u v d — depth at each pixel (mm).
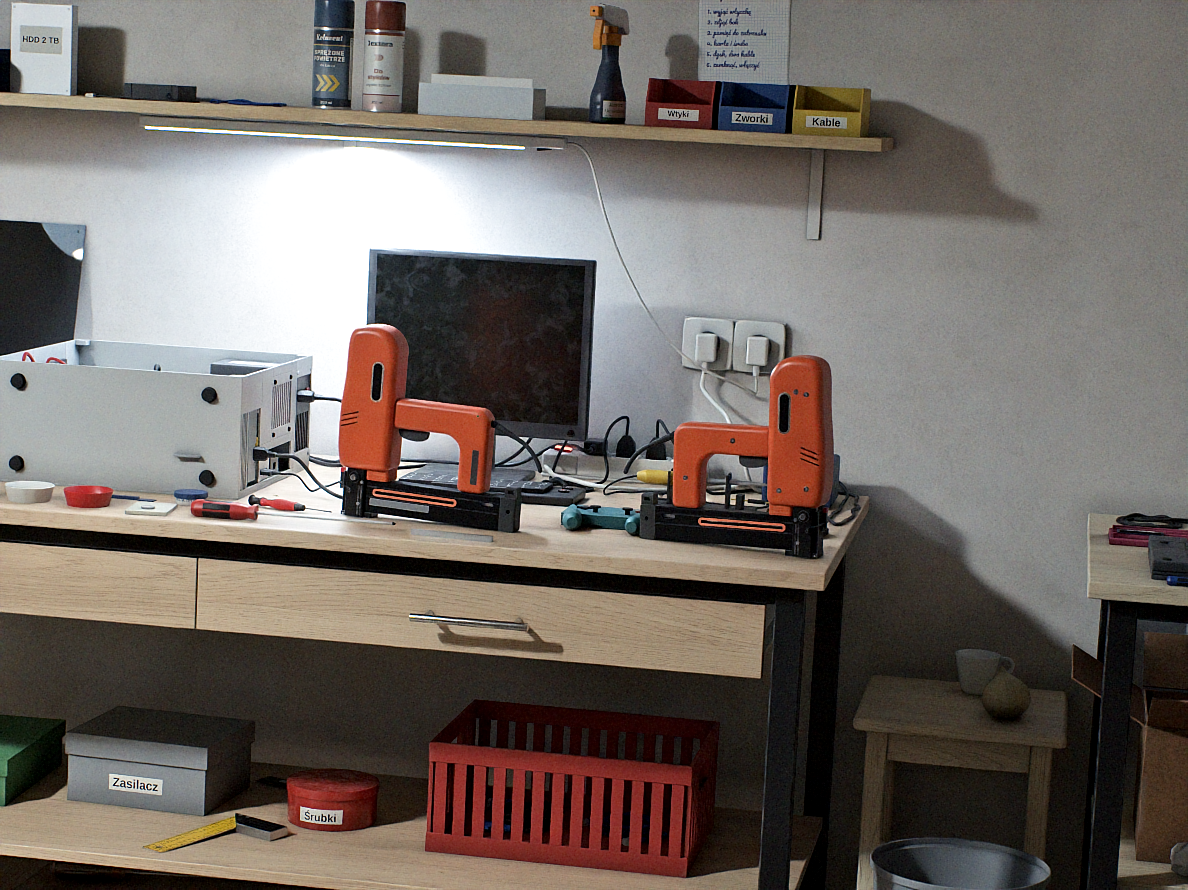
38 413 4012
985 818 4381
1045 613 4321
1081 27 4196
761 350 4313
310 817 4104
